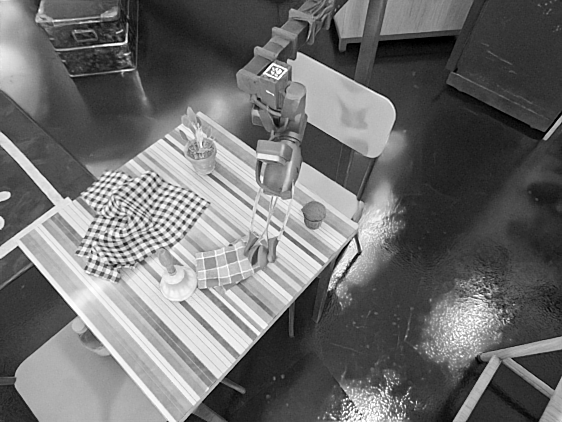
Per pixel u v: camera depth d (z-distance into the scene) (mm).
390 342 1546
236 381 1477
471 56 2066
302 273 902
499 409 1424
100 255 876
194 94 2277
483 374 1353
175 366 800
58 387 1053
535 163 1999
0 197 1905
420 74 2351
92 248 908
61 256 929
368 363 1506
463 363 1505
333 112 1209
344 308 1618
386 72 2363
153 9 2711
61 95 2279
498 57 1977
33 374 1069
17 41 2535
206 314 854
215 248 937
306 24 756
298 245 939
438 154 2034
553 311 1607
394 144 2071
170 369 797
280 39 735
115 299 874
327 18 802
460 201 1884
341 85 1132
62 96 2274
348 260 1729
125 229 892
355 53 2456
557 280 1675
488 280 1677
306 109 1277
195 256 926
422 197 1897
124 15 2219
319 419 1410
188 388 778
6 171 1986
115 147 2074
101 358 1090
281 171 723
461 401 1437
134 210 922
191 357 809
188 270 893
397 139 2089
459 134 2104
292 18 764
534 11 1749
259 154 671
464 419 1280
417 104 2222
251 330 836
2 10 2709
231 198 1010
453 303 1626
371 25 1023
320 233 956
